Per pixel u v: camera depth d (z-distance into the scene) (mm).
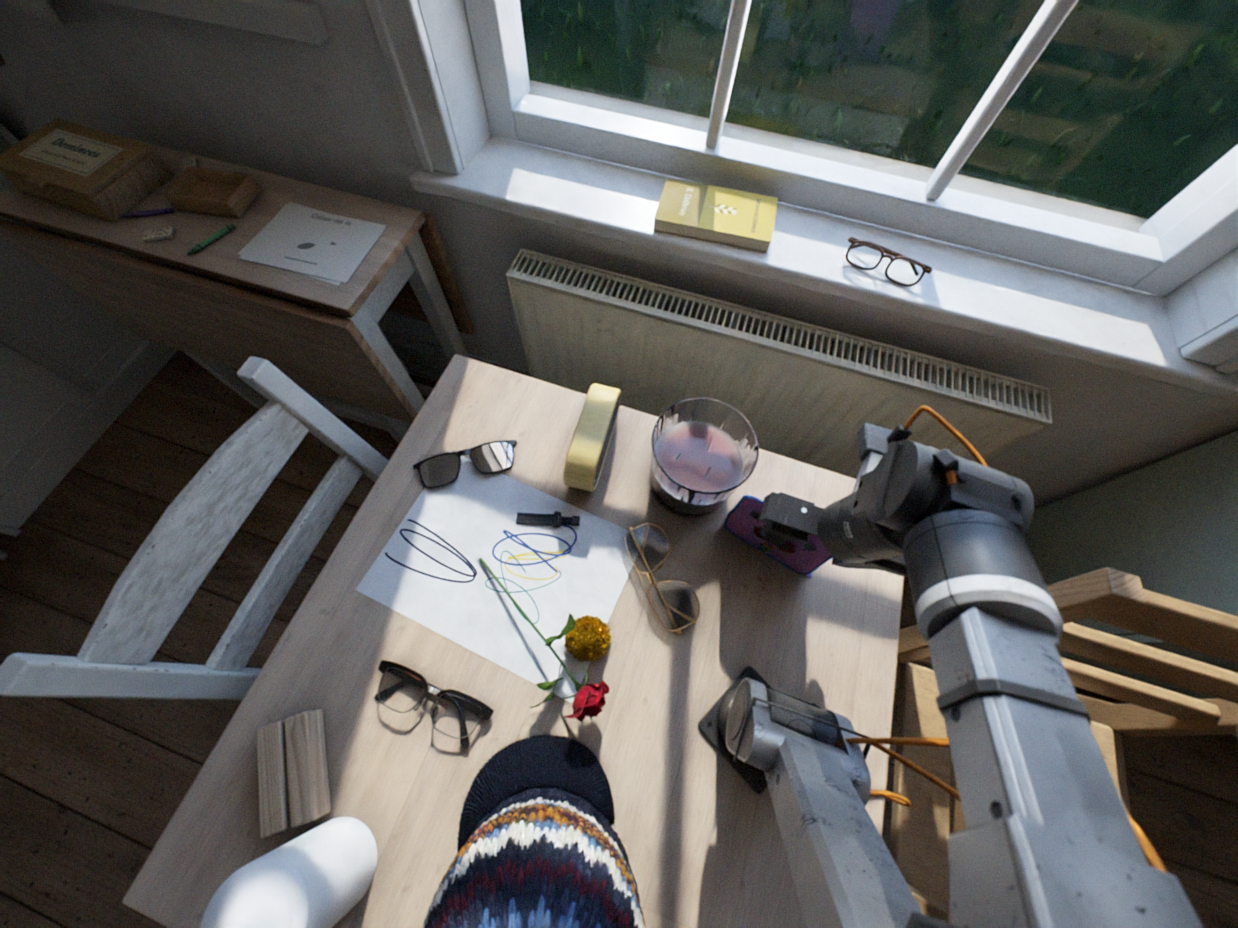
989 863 152
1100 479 999
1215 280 670
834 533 386
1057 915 131
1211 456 785
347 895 400
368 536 592
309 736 472
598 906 328
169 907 434
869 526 334
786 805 305
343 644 537
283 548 618
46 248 871
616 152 827
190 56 797
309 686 518
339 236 832
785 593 576
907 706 682
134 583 455
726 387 946
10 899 985
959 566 227
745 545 600
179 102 894
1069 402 850
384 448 1471
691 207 769
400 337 1416
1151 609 416
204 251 811
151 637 480
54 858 1016
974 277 749
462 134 793
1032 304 727
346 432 656
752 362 856
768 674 536
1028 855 142
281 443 572
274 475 575
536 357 1073
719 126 749
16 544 1310
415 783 482
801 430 996
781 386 889
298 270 795
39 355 1268
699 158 791
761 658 543
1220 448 775
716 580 580
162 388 1544
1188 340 685
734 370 892
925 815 625
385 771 486
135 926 972
